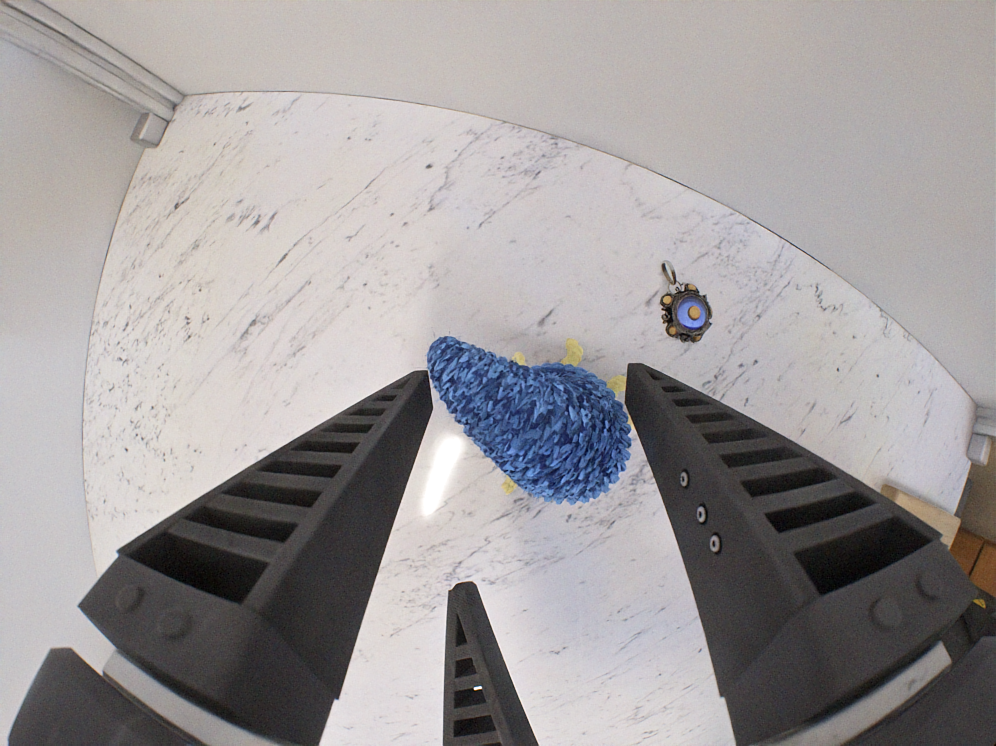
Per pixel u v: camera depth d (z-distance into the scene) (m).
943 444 0.123
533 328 0.145
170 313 0.160
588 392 0.095
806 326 0.134
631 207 0.139
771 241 0.134
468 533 0.151
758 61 0.058
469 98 0.131
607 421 0.093
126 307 0.164
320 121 0.149
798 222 0.115
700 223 0.137
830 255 0.121
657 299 0.140
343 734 0.166
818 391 0.135
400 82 0.129
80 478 0.174
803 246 0.128
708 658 0.144
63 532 0.152
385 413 0.083
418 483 0.151
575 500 0.103
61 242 0.125
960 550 0.296
